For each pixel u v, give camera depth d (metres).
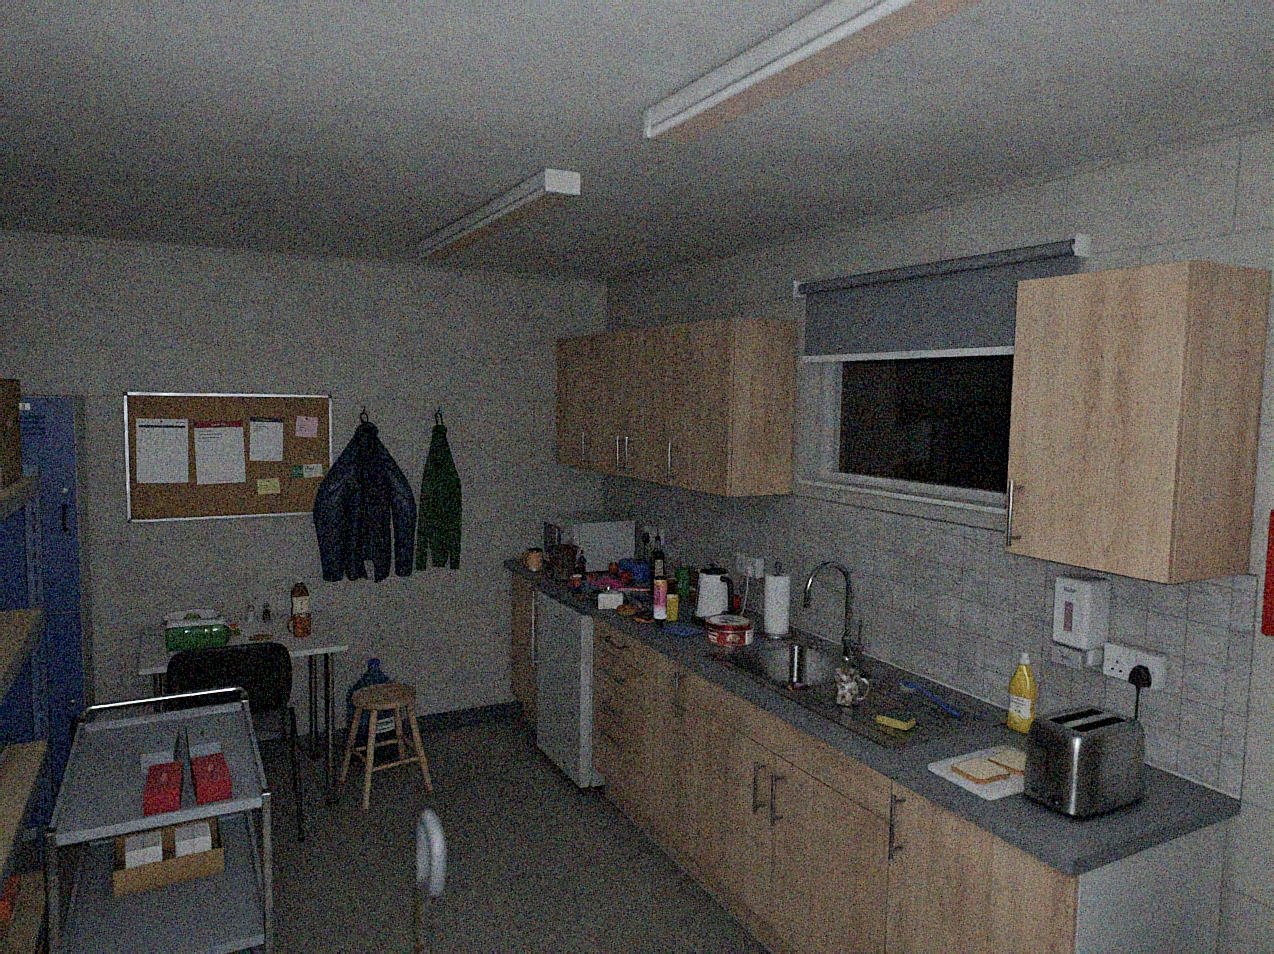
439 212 3.194
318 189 2.858
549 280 4.857
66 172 2.684
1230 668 2.081
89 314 3.856
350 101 1.981
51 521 3.455
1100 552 2.033
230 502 4.173
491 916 3.069
